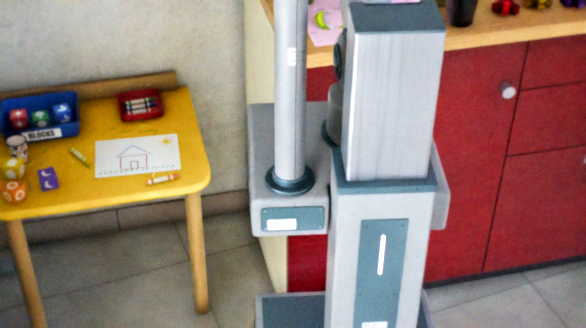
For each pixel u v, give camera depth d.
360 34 1.251
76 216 2.668
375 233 1.475
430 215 1.460
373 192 1.418
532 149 2.217
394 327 1.629
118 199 2.113
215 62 2.461
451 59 1.980
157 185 2.141
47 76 2.363
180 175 2.171
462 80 2.025
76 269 2.612
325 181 1.558
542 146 2.219
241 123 2.613
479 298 2.533
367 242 1.487
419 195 1.431
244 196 2.778
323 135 1.661
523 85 2.079
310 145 1.639
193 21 2.365
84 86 2.385
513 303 2.519
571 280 2.590
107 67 2.389
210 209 2.777
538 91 2.101
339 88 1.621
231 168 2.710
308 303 2.176
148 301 2.515
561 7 2.024
